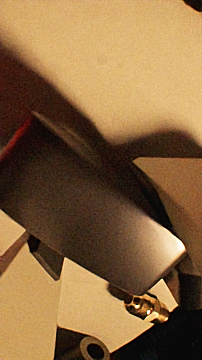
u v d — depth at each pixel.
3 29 0.069
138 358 1.423
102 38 0.077
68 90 0.081
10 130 0.082
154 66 0.082
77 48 0.077
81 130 0.086
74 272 0.103
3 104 0.079
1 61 0.074
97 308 0.112
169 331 1.306
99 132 0.087
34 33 0.072
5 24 0.069
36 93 0.080
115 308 0.114
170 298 0.118
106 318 0.116
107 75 0.081
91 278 0.105
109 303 0.112
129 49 0.079
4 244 0.094
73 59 0.078
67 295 0.106
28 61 0.075
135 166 0.069
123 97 0.084
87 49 0.077
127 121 0.087
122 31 0.076
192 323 1.162
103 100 0.084
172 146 0.092
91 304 0.110
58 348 0.122
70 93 0.081
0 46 0.072
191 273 0.055
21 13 0.068
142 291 0.051
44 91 0.080
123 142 0.089
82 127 0.085
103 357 0.104
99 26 0.075
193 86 0.086
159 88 0.085
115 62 0.080
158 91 0.085
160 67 0.082
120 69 0.081
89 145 0.088
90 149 0.088
